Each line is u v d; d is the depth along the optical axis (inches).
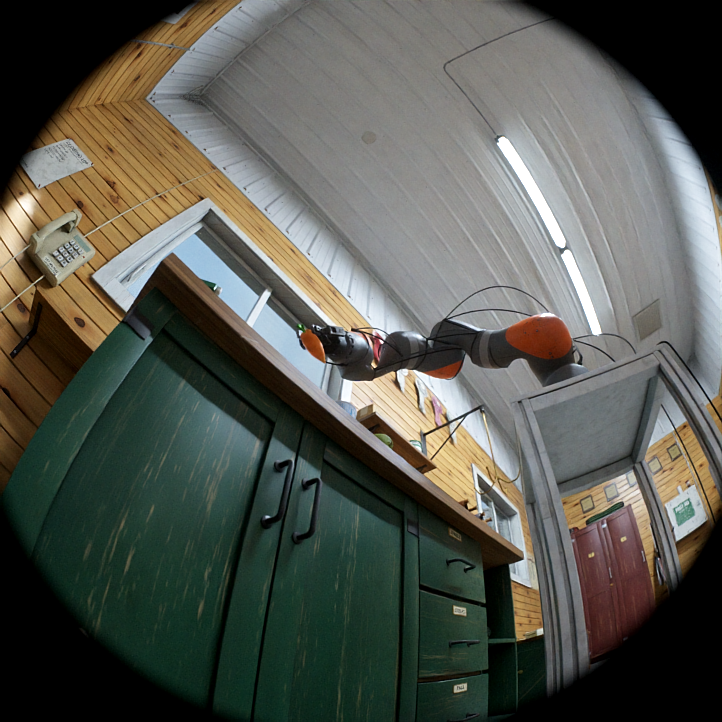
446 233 125.69
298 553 19.73
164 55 52.56
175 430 17.91
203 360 21.93
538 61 77.95
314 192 119.20
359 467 29.84
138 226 50.42
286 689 12.25
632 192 102.13
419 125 101.66
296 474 23.60
